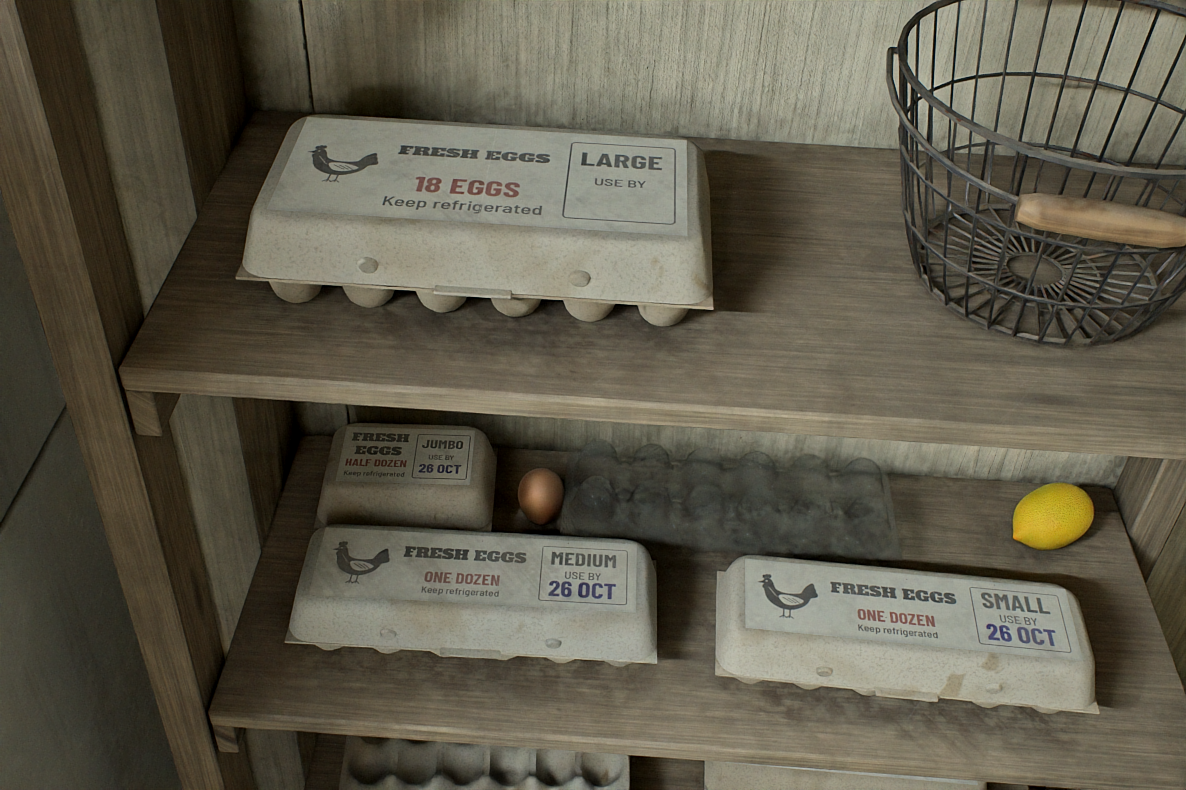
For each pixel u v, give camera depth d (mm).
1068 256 923
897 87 1012
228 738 1063
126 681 1211
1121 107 925
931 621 1040
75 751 1102
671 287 807
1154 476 1181
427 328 841
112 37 1025
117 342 805
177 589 951
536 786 1333
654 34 996
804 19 980
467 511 1140
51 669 1041
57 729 1061
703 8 979
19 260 939
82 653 1102
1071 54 923
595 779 1374
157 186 1115
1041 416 796
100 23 1018
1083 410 801
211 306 851
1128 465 1241
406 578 1055
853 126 1037
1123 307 806
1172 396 815
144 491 871
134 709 1237
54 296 763
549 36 1002
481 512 1147
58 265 747
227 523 1394
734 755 1030
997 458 1263
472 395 796
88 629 1112
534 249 800
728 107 1032
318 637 1047
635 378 810
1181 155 1037
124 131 1081
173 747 1069
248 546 1416
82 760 1118
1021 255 929
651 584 1074
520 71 1023
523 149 875
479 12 992
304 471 1248
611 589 1053
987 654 1017
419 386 797
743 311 867
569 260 802
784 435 1261
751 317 862
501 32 1002
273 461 1231
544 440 1284
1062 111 1018
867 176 1005
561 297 815
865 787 1365
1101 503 1253
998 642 1026
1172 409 805
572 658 1049
